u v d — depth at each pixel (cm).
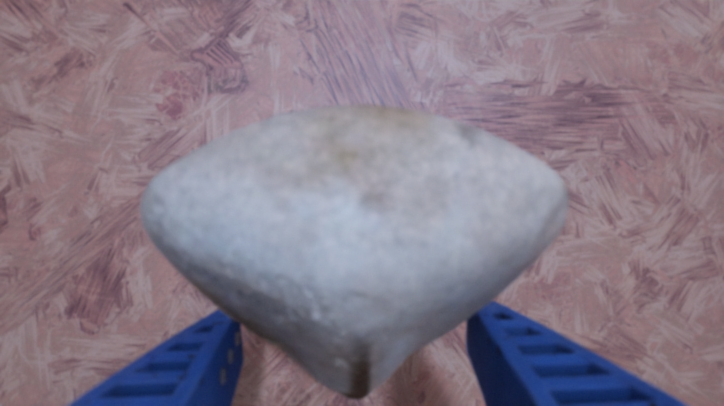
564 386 8.4
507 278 9.3
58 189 22.6
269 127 8.3
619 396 8.4
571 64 23.7
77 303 22.2
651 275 23.1
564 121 23.5
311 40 23.4
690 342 22.9
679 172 23.5
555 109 23.5
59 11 23.2
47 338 22.1
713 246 23.2
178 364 9.9
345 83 23.3
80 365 22.0
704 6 24.1
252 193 7.9
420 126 8.3
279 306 8.4
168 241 8.6
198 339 10.8
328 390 22.3
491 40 23.7
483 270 8.4
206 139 22.9
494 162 8.2
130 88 23.0
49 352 22.0
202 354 10.0
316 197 7.7
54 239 22.4
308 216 7.7
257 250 7.9
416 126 8.3
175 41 23.2
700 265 23.2
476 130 8.6
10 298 22.2
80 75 23.0
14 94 22.8
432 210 7.8
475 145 8.3
